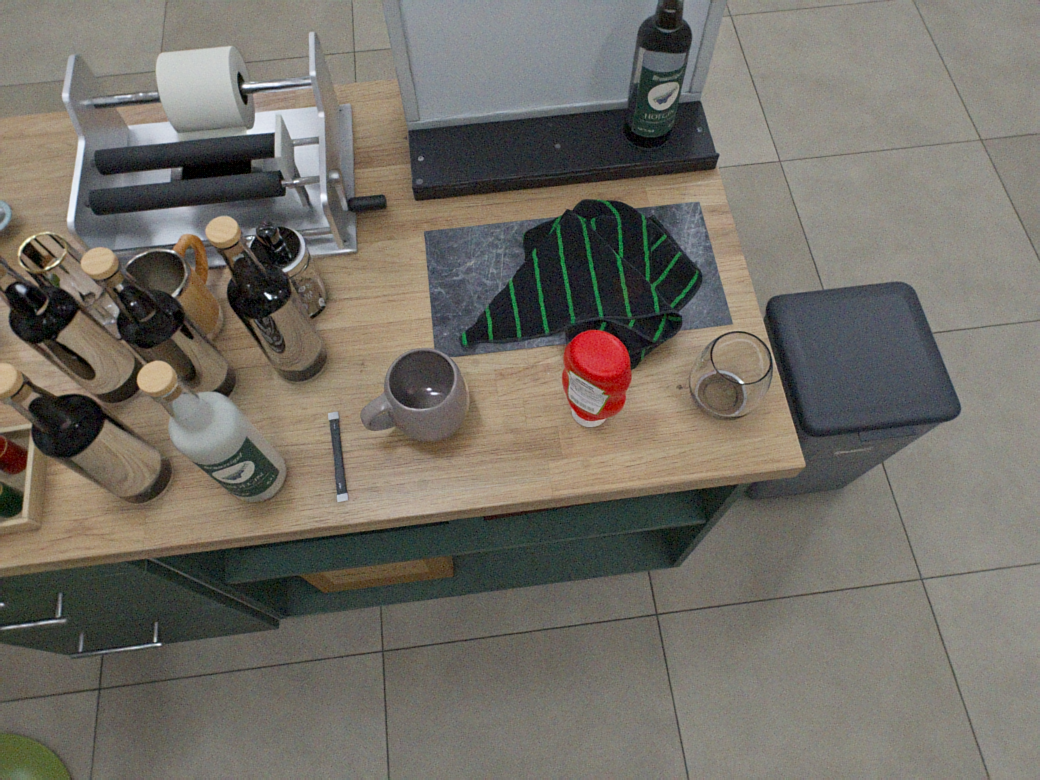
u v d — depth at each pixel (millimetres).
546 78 1039
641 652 1664
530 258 990
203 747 1591
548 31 970
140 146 975
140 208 953
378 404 834
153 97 1009
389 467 899
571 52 1005
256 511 878
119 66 2400
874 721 1604
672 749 1584
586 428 917
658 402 931
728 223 1041
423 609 1705
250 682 1644
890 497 1805
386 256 1022
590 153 1065
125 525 872
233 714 1617
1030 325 1994
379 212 1052
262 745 1592
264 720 1612
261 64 2398
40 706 1626
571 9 945
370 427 853
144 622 1352
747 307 986
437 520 904
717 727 1601
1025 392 1915
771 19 2467
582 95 1075
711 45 1018
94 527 871
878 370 1392
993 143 2248
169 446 911
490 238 1031
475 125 1087
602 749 1585
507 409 928
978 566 1736
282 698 1630
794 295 1463
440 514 882
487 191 1058
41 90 2359
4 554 859
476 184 1044
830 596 1711
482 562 1629
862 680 1637
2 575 881
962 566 1737
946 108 2306
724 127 2280
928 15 2470
